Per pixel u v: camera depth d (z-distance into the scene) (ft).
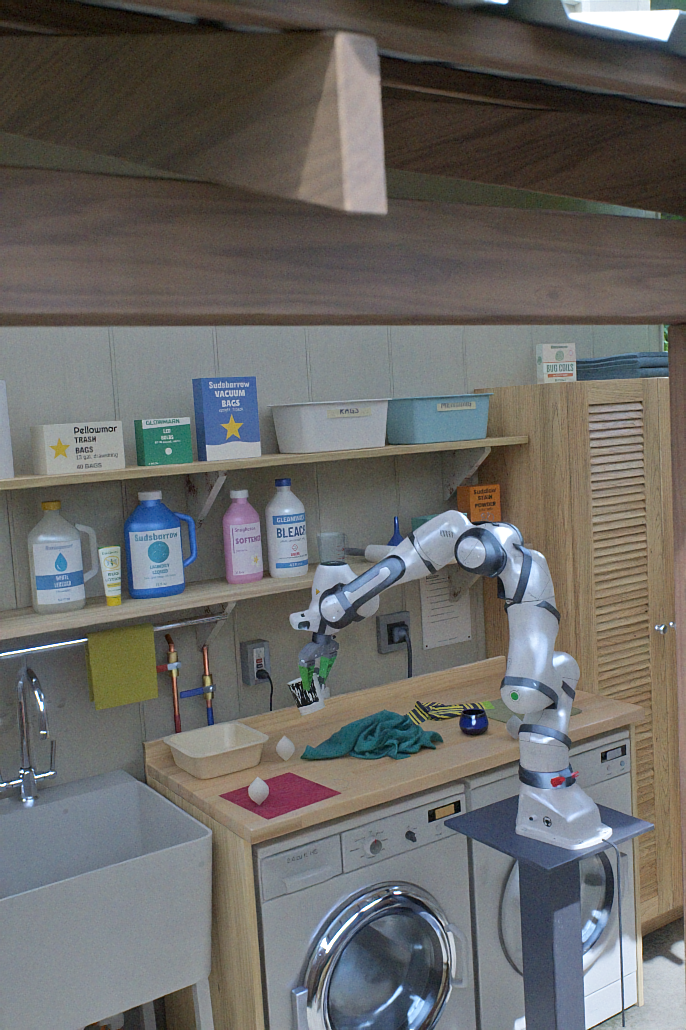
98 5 4.216
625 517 10.481
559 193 5.628
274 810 7.540
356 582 7.941
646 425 10.573
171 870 7.323
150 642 8.420
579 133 5.465
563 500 10.181
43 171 3.121
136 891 7.185
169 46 3.387
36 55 4.478
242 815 7.489
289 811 7.503
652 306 4.688
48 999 6.904
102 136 3.949
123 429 8.947
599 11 11.920
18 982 6.771
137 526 8.515
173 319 3.439
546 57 3.056
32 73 4.546
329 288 3.714
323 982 7.607
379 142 2.678
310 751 8.546
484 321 4.288
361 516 10.405
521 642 7.417
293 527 9.250
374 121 2.666
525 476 10.599
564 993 7.663
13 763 8.559
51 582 8.076
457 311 4.051
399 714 8.843
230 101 3.084
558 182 5.626
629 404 10.459
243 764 8.433
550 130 5.634
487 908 8.707
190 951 7.485
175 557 8.666
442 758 8.449
